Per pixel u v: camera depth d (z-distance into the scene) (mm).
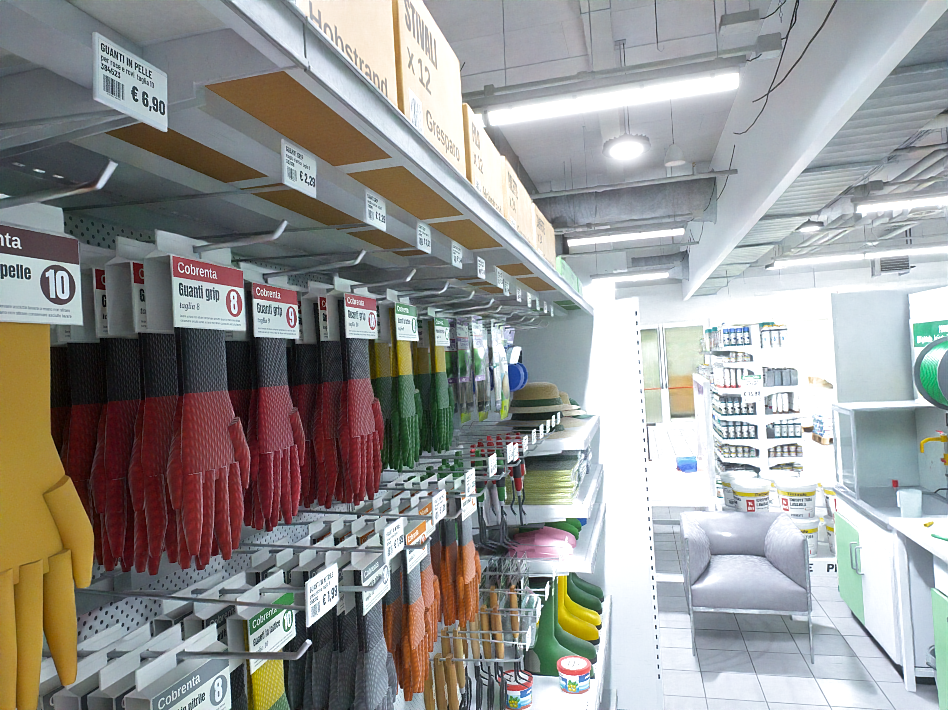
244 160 681
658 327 15817
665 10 4847
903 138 4230
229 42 466
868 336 4499
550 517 2414
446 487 1371
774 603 3829
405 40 824
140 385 566
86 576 428
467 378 1729
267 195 904
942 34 2807
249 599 724
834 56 3471
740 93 6301
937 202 7023
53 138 515
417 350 1361
